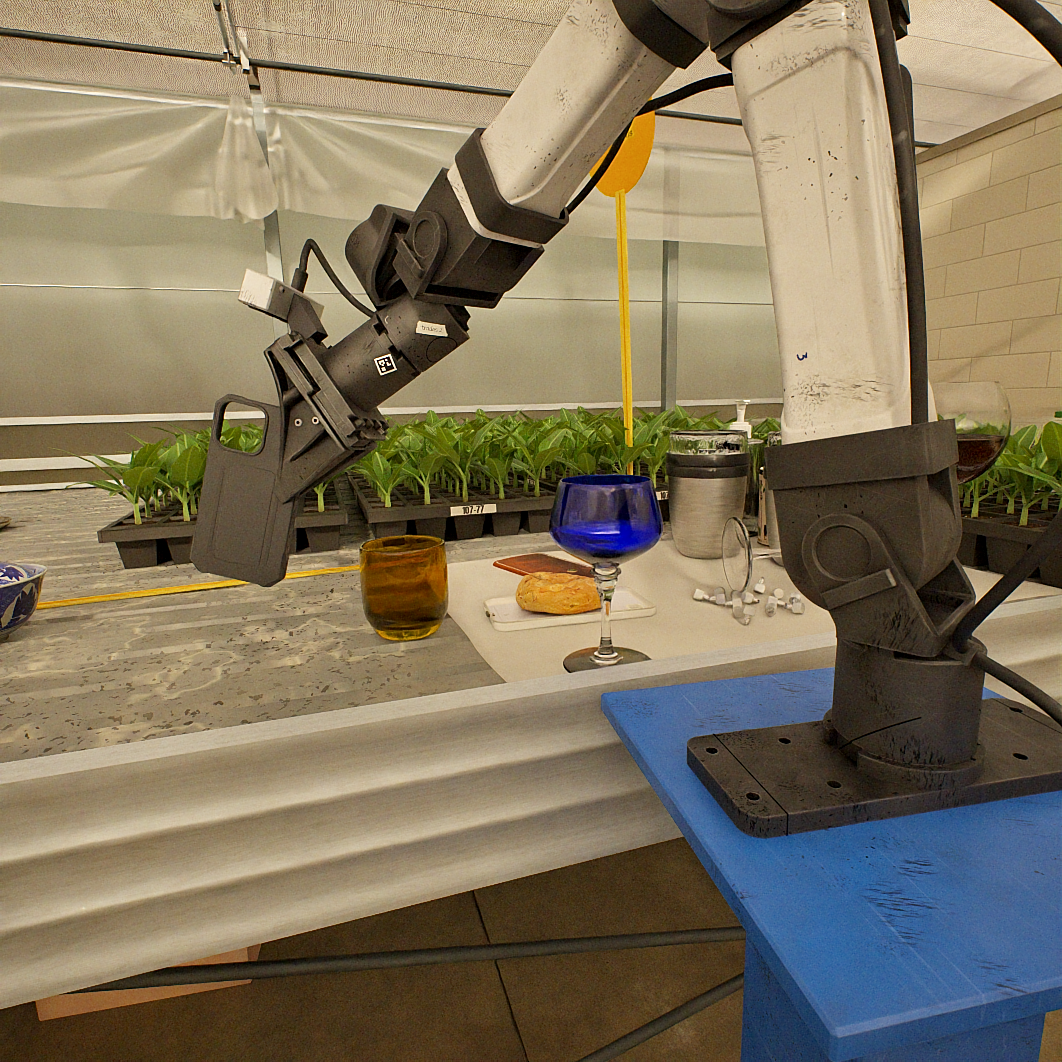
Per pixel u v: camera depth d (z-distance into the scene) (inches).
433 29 123.53
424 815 16.42
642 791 18.30
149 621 26.37
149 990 46.64
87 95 141.18
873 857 10.42
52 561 37.43
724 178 189.54
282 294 19.85
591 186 19.70
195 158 150.08
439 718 15.98
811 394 11.92
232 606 28.10
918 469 10.40
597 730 17.56
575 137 15.22
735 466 32.53
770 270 12.26
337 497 43.40
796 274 11.87
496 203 16.12
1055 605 22.59
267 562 22.02
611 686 17.34
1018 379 162.37
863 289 11.16
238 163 148.65
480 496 42.26
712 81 14.21
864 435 10.94
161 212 150.99
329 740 15.22
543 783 17.33
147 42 124.75
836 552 11.57
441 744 16.22
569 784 17.59
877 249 10.98
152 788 14.28
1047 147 151.71
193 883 14.89
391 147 160.08
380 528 38.78
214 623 26.39
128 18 117.41
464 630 24.40
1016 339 162.02
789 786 11.69
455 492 43.17
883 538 11.06
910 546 10.95
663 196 186.47
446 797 16.52
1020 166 157.71
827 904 9.48
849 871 10.13
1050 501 35.21
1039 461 30.21
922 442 10.31
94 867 14.19
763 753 12.78
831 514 11.45
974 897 9.55
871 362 11.20
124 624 26.08
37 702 19.24
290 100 150.54
